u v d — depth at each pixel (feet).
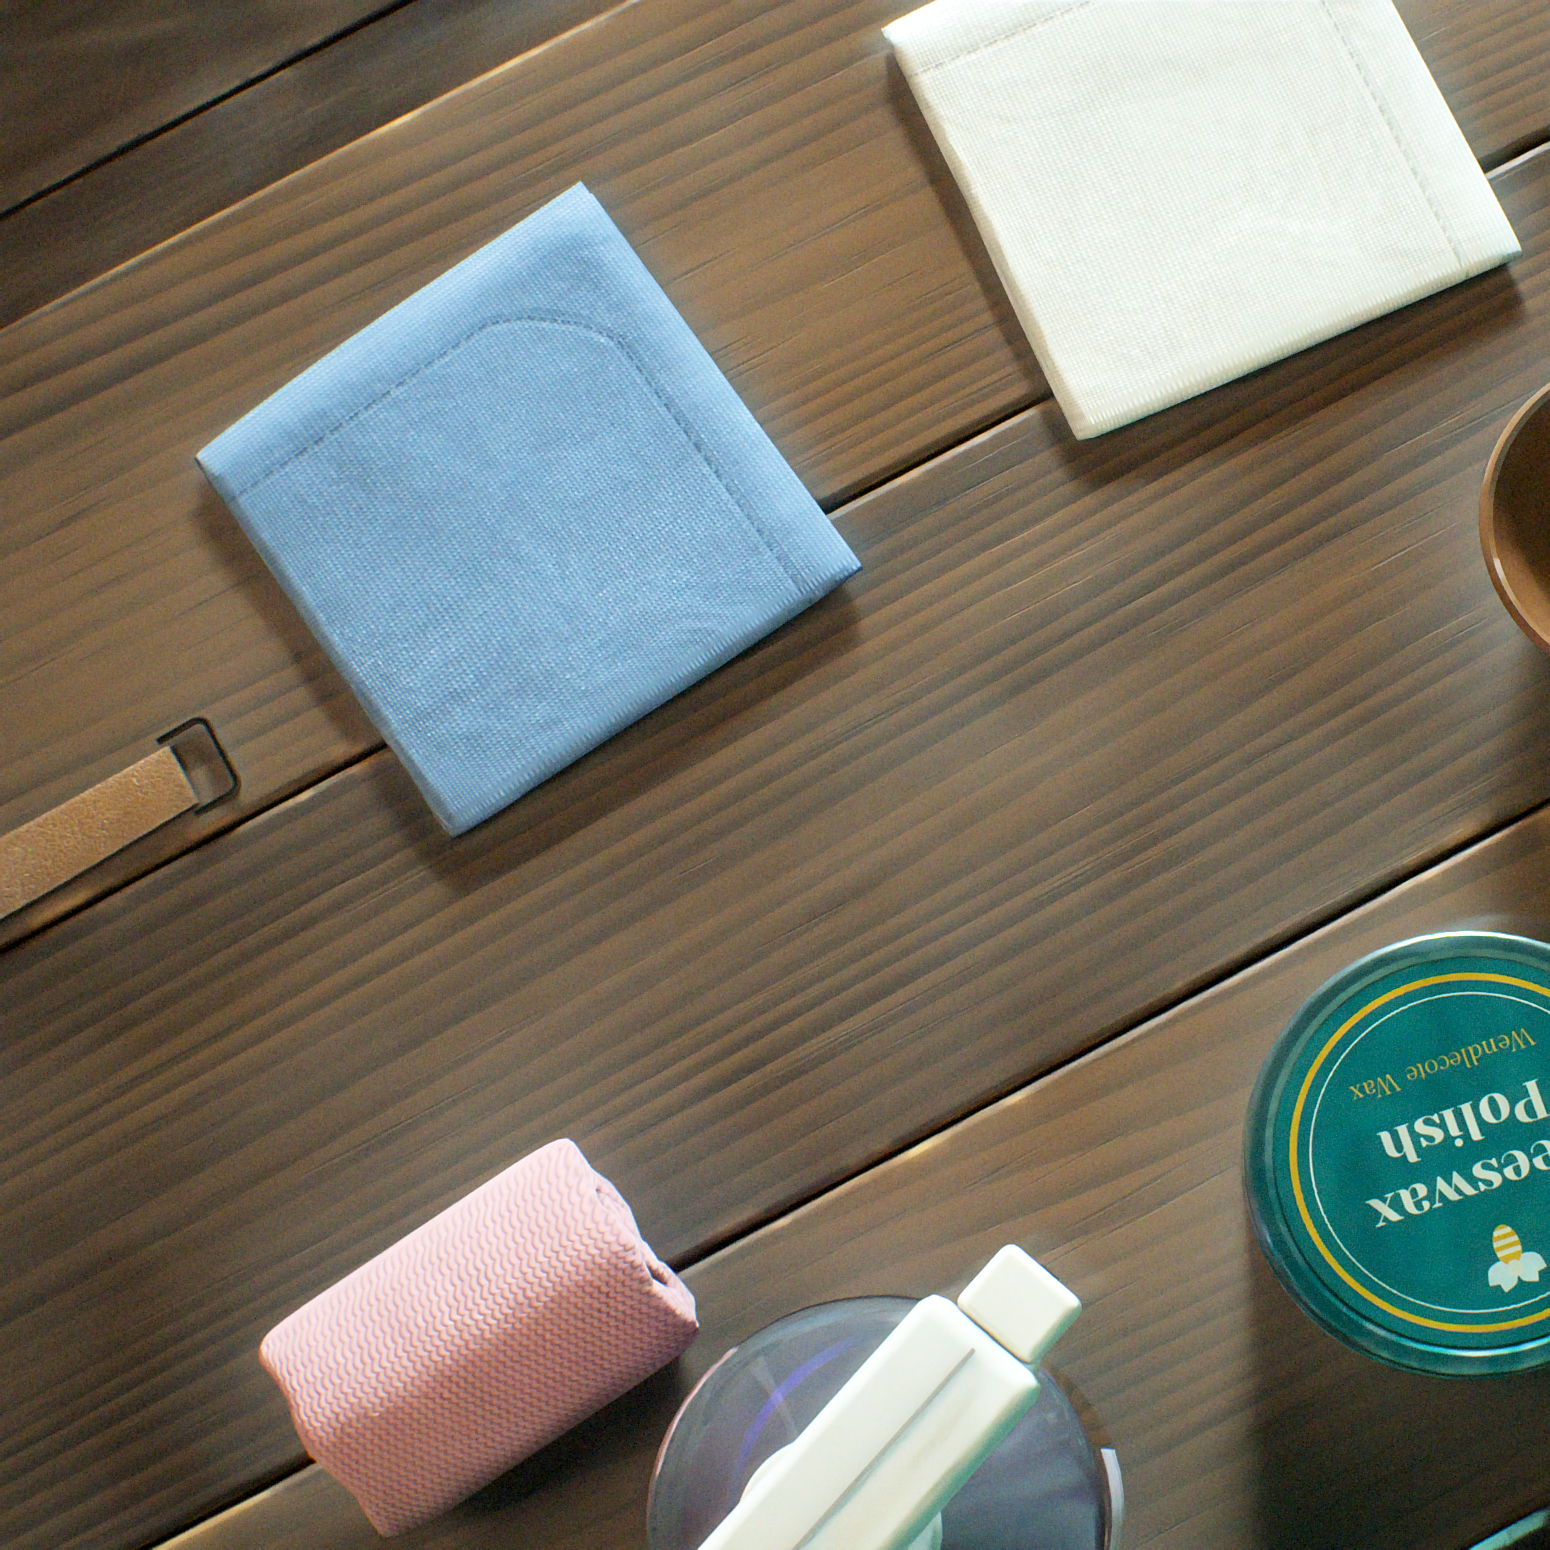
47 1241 2.763
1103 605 2.882
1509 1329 2.606
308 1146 2.782
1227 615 2.880
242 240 2.947
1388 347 2.930
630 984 2.812
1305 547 2.893
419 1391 2.567
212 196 5.551
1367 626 2.879
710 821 2.841
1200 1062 2.802
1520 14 2.996
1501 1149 2.635
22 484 2.900
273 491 2.883
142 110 5.583
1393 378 2.925
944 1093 2.795
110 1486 2.721
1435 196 2.937
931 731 2.858
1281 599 2.884
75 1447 2.727
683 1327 2.630
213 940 2.817
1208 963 2.819
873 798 2.846
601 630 2.852
